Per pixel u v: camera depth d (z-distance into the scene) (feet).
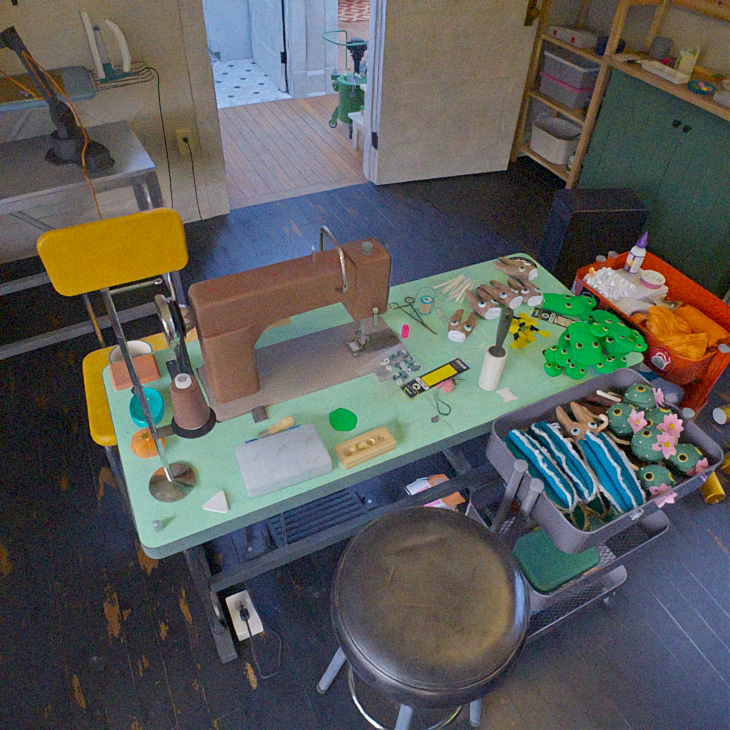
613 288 5.025
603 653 5.269
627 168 9.787
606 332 4.513
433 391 4.267
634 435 4.011
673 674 5.141
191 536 3.378
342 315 4.849
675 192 9.075
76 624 5.284
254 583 5.651
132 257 5.340
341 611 3.103
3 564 5.663
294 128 13.408
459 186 11.641
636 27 10.146
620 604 5.610
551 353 4.519
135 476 3.647
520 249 10.070
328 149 12.653
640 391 4.177
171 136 9.276
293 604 5.517
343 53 17.641
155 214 5.208
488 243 10.167
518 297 4.940
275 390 4.183
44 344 7.424
